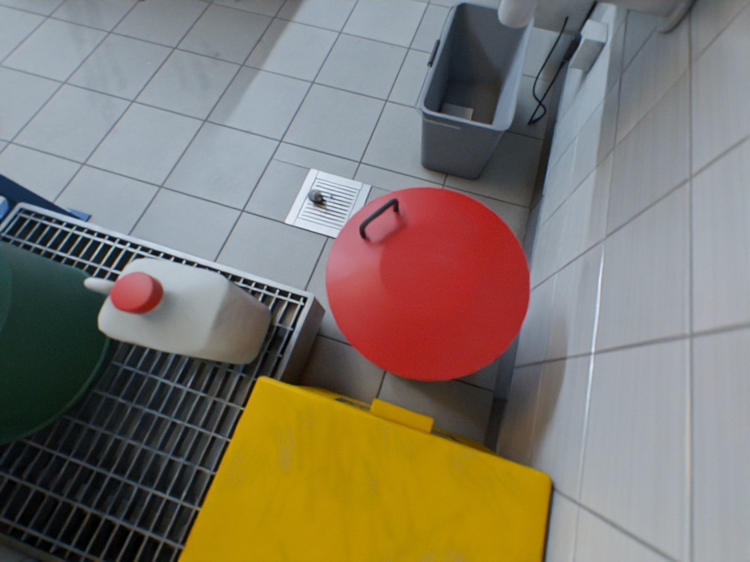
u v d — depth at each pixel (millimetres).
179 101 1148
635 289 408
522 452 579
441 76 1019
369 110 1143
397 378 835
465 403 816
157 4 1325
